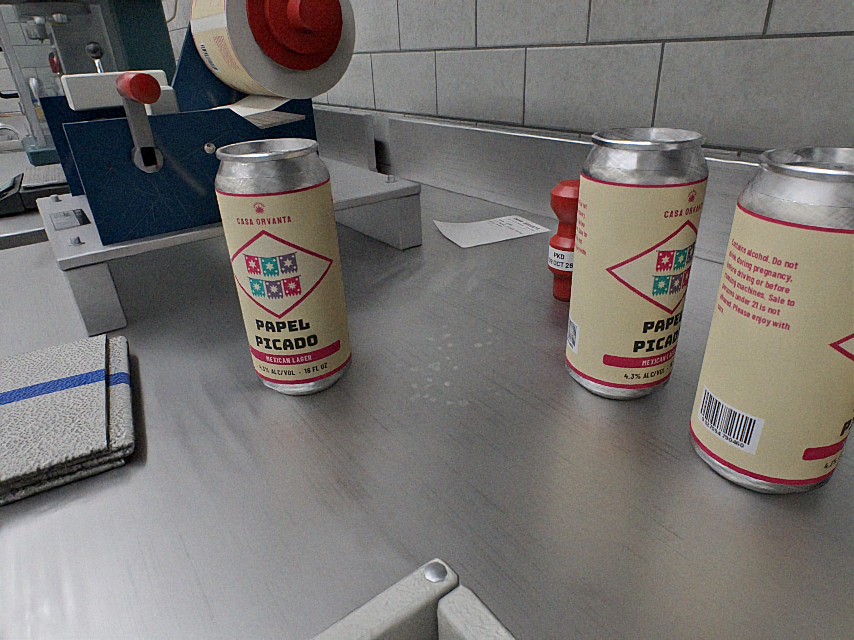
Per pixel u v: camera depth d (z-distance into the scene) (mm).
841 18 445
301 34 553
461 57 817
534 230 657
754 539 244
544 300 480
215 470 301
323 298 333
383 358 402
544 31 683
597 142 290
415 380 373
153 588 235
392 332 438
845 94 458
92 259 435
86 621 223
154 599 230
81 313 443
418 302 487
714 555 238
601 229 296
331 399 357
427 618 178
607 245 296
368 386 369
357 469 296
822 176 201
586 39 639
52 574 244
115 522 270
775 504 262
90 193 430
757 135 522
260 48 557
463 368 385
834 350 220
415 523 261
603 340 320
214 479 294
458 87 841
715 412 264
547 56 690
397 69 955
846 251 203
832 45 455
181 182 466
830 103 468
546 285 509
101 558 251
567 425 323
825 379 227
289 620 219
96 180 429
